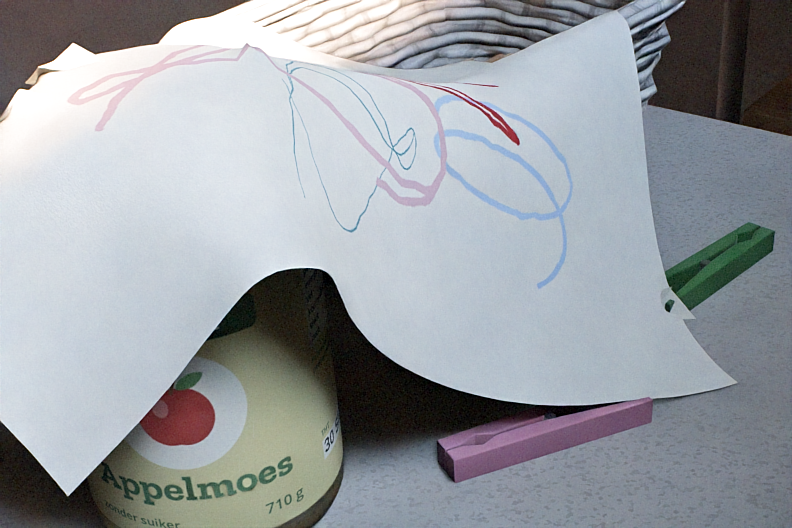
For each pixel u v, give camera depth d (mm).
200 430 374
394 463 445
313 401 393
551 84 468
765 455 434
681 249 545
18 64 2086
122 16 1872
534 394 432
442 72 596
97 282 327
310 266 312
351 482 439
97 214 326
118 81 353
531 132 445
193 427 373
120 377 326
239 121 337
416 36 630
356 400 476
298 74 374
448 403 470
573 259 470
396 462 446
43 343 332
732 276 521
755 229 535
